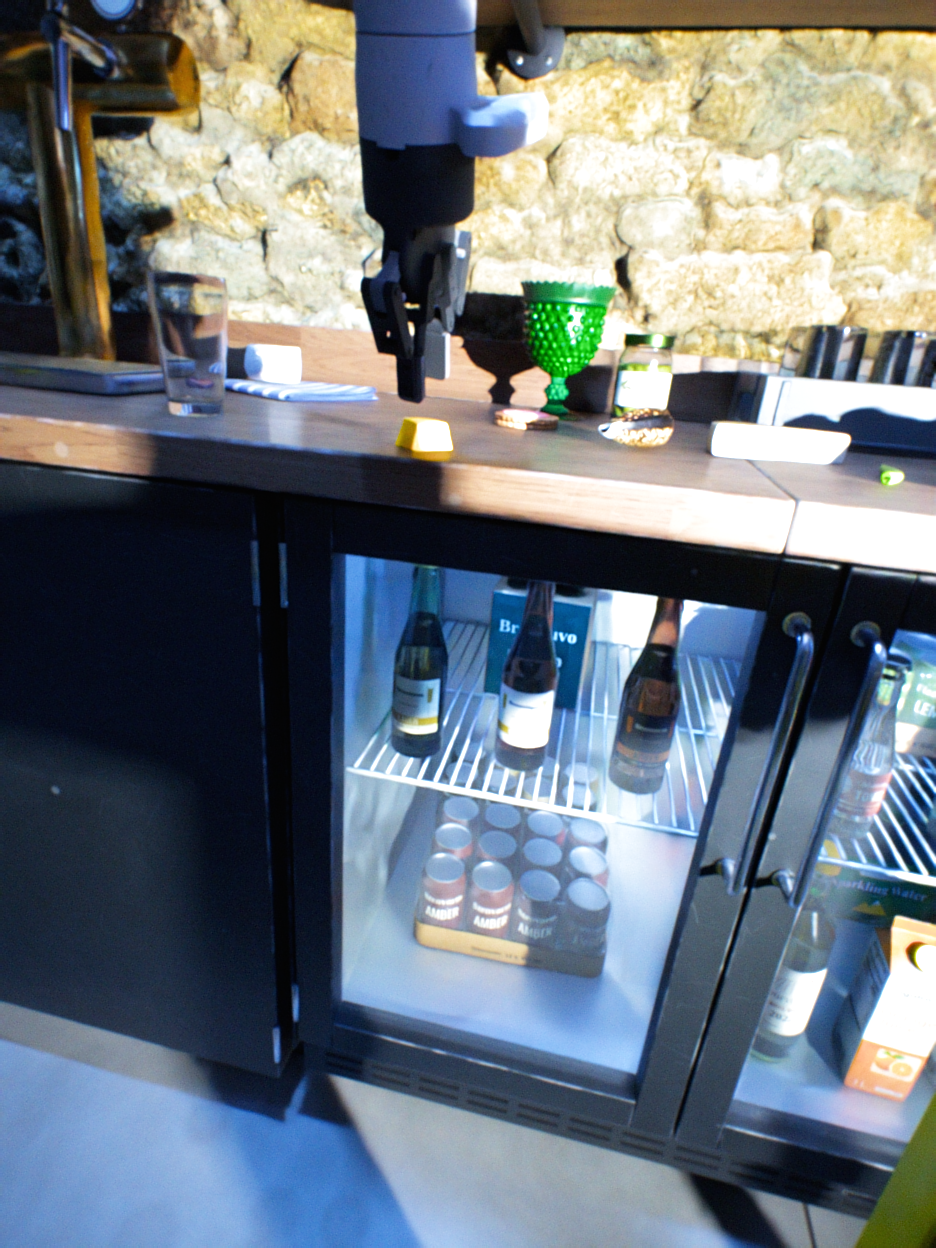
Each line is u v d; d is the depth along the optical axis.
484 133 0.375
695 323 1.002
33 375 0.768
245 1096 0.940
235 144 1.042
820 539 0.486
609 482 0.503
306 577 0.598
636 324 1.028
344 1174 0.862
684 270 0.957
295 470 0.551
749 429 0.656
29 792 0.766
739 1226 0.841
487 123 0.372
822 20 0.802
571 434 0.746
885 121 0.863
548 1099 0.777
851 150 0.893
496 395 1.037
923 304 0.926
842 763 0.513
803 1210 0.862
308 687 0.640
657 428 0.656
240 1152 0.876
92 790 0.743
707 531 0.500
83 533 0.624
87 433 0.578
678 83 0.908
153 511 0.600
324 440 0.580
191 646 0.645
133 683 0.676
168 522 0.601
